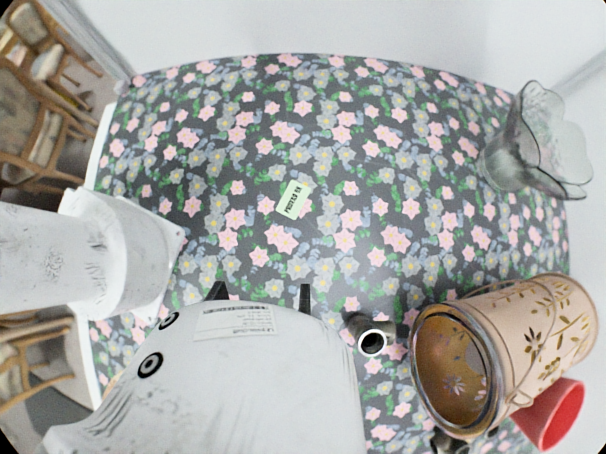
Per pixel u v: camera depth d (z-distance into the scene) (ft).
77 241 0.390
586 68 0.477
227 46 0.808
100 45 0.584
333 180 0.796
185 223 0.764
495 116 0.869
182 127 0.818
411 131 0.834
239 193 0.783
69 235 0.370
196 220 0.767
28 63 1.633
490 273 0.759
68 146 3.724
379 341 0.573
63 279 0.334
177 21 0.619
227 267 0.747
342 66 0.874
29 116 1.607
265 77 0.857
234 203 0.778
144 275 0.579
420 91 0.867
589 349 0.339
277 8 0.634
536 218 0.799
